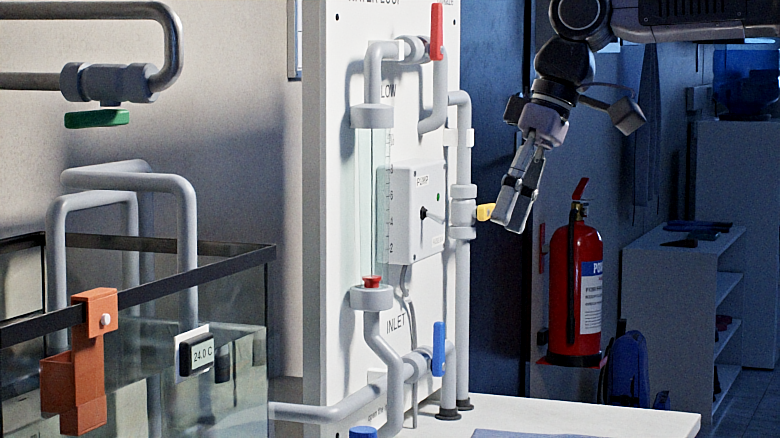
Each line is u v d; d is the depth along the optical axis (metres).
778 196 5.694
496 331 3.651
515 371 3.838
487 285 3.557
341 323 1.801
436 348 1.959
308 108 1.751
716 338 5.223
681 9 1.333
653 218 5.608
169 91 2.039
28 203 1.735
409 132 1.999
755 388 5.501
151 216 1.790
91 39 1.846
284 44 2.388
